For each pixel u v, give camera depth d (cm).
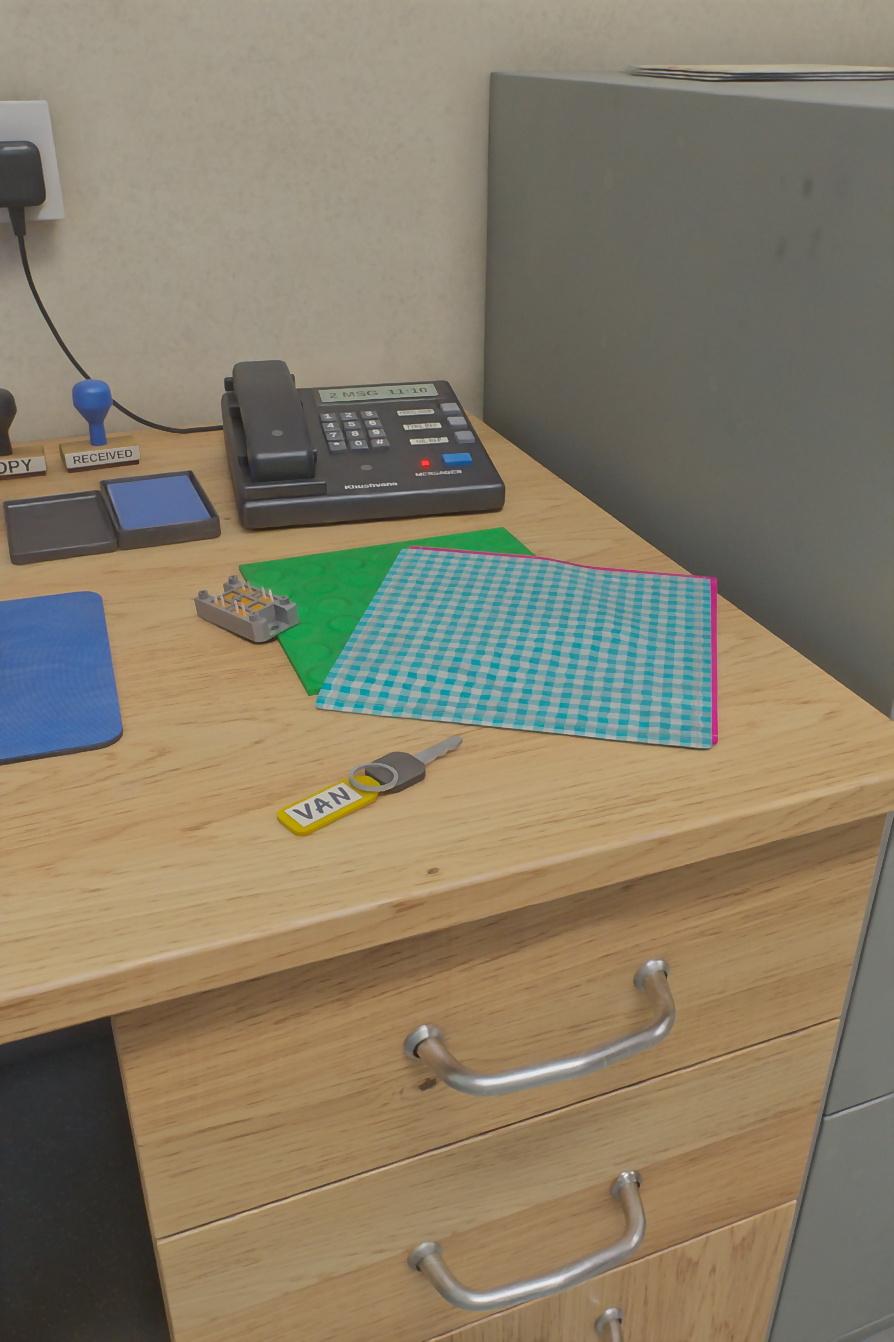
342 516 84.8
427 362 113.0
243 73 95.5
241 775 56.9
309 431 92.1
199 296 102.3
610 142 85.4
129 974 45.5
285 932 47.5
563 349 98.2
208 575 77.5
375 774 56.2
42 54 89.7
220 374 106.1
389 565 78.2
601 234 89.0
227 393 97.1
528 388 106.1
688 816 54.2
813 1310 99.3
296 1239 59.9
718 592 82.2
